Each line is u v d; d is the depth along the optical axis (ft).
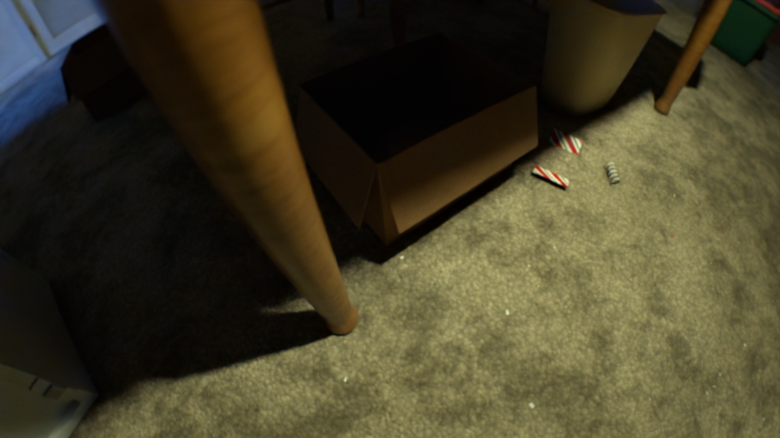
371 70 1.807
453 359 1.460
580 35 1.838
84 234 1.853
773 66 3.927
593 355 1.434
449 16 3.474
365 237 1.828
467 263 1.733
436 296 1.636
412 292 1.649
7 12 3.144
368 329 1.545
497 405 1.334
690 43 1.928
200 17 0.318
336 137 1.445
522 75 2.743
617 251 1.751
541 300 1.608
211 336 1.503
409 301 1.623
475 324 1.551
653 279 1.642
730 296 1.537
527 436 1.249
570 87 2.189
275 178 0.602
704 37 1.793
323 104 1.775
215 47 0.360
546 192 1.992
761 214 1.888
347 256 1.763
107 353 1.399
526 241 1.800
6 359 0.757
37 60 4.264
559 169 2.100
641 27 1.733
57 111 2.961
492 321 1.557
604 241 1.791
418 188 1.428
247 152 0.516
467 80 1.972
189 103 0.401
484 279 1.681
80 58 2.122
